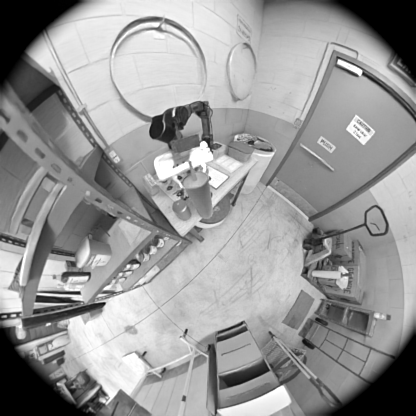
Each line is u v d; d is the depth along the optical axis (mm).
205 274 971
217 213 1117
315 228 1082
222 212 1126
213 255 1091
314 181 863
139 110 260
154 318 595
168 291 837
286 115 597
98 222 382
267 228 1237
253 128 1045
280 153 1028
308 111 375
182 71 207
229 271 981
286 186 1340
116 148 313
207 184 253
